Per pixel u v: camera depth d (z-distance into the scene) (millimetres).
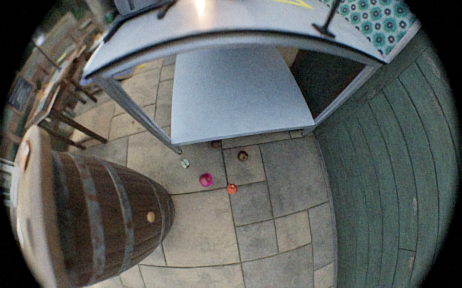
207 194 999
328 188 1000
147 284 759
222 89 978
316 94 1039
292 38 278
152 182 776
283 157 1077
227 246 893
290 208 968
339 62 667
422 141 223
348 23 348
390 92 347
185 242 895
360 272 501
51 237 95
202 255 870
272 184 1019
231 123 898
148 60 284
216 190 1008
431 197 164
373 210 522
